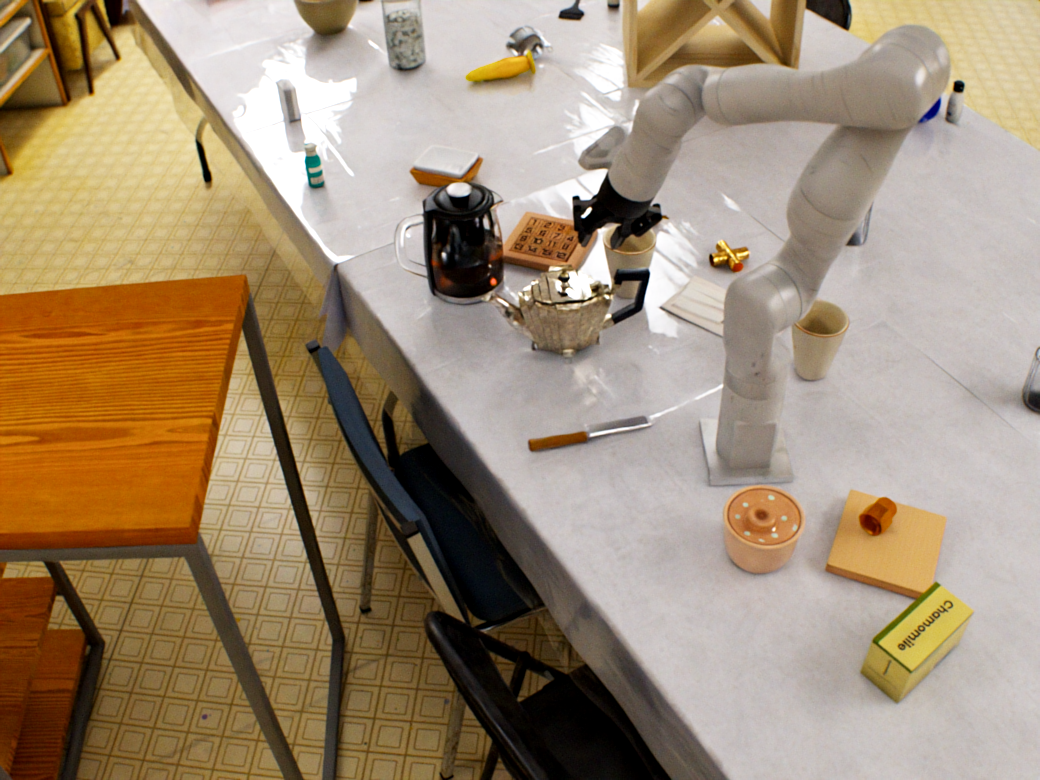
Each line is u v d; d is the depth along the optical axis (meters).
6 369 1.516
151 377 1.488
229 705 2.213
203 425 1.415
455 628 1.521
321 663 2.284
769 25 2.663
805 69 2.571
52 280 3.324
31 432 1.419
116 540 1.305
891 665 1.313
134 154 3.862
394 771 2.095
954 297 1.923
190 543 1.313
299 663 2.286
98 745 2.143
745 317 1.436
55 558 1.326
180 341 1.541
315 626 2.354
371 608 2.385
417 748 2.131
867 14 4.485
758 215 2.124
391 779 2.082
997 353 1.810
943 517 1.532
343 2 2.713
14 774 2.022
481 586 1.849
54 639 2.263
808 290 1.427
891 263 2.001
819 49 2.650
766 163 2.263
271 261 3.328
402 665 2.275
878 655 1.326
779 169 2.245
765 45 2.476
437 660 2.282
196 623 2.367
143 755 2.127
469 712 2.188
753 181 2.214
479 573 1.869
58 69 4.105
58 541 1.304
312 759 2.118
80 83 4.334
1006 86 4.008
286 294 3.205
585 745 1.616
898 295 1.932
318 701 2.216
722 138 2.340
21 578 2.149
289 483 1.950
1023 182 2.195
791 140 2.329
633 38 2.431
